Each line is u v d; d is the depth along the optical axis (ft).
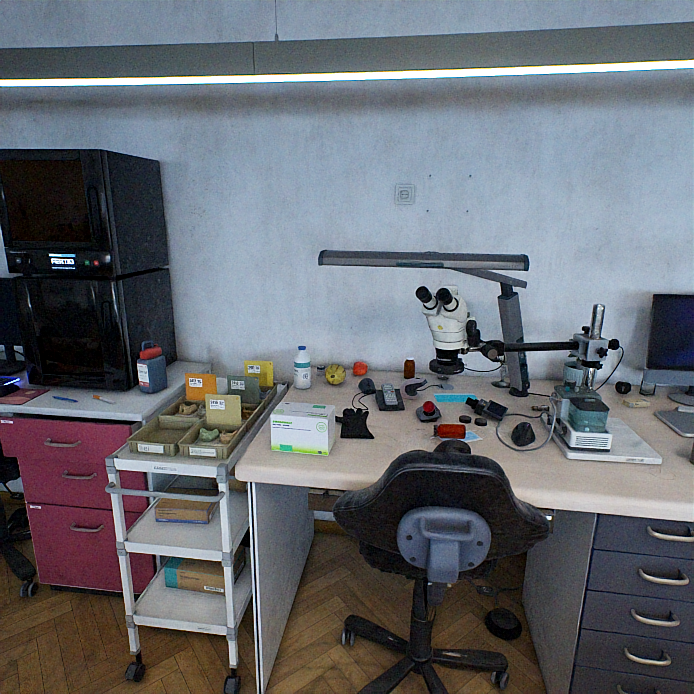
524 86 6.499
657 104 6.346
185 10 6.841
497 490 3.621
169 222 7.676
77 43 7.163
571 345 5.662
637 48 4.227
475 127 6.708
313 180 7.196
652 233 6.749
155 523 5.918
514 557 8.170
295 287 7.665
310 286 7.626
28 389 6.854
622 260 6.892
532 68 4.413
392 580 7.629
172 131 7.300
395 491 3.746
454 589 7.465
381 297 7.513
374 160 7.003
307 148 7.090
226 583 5.490
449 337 4.888
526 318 7.288
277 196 7.332
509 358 6.629
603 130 6.506
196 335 8.124
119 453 5.443
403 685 5.967
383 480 3.798
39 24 7.170
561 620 5.463
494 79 6.526
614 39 4.233
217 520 5.980
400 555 4.920
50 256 6.345
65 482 6.602
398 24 6.516
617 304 7.056
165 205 7.613
